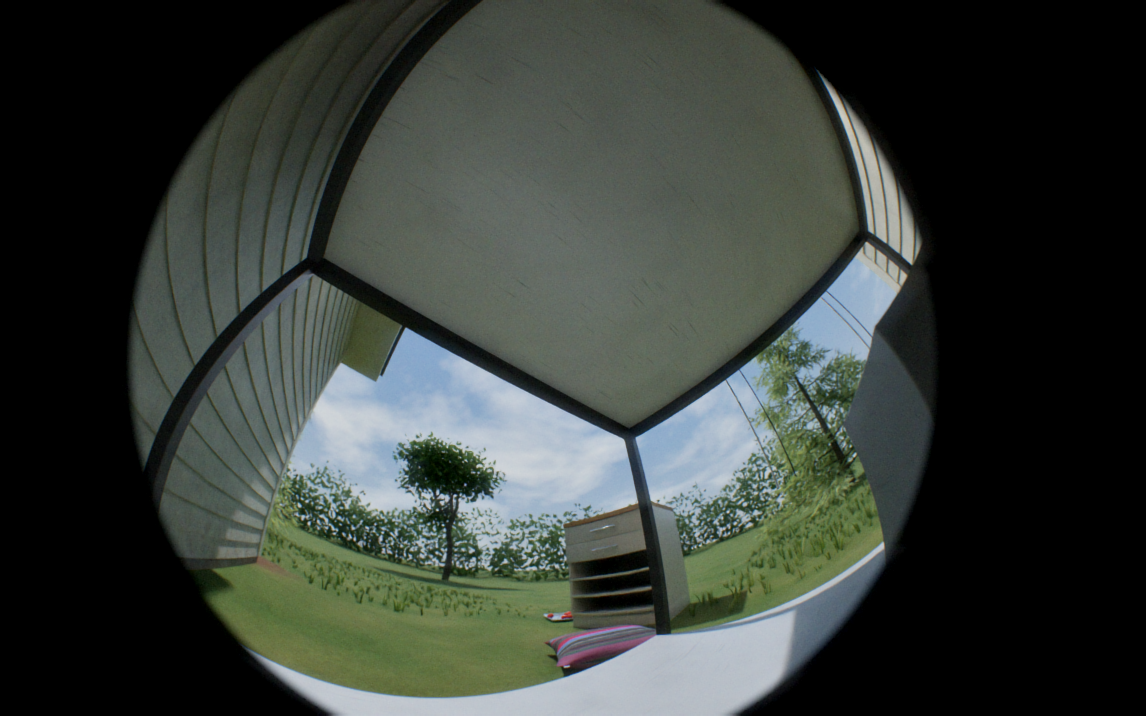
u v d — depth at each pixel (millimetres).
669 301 504
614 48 176
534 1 108
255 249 383
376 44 189
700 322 539
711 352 604
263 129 151
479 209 382
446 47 171
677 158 305
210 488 329
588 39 168
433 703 96
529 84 236
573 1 104
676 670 150
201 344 272
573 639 637
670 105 238
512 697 143
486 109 264
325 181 519
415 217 381
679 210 371
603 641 569
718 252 417
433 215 383
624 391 699
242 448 604
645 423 786
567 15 132
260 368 673
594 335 567
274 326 690
